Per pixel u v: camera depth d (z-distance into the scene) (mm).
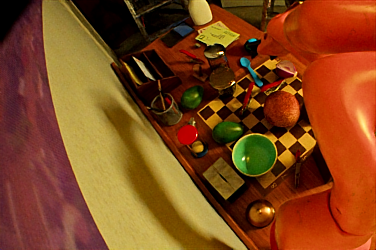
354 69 178
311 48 276
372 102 180
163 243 202
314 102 193
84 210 84
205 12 922
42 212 58
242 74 872
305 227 297
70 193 82
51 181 73
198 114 853
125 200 194
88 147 191
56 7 457
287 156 765
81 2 1358
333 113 181
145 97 839
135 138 411
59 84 204
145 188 270
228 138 757
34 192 59
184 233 279
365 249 377
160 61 951
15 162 56
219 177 686
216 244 380
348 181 206
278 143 780
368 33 221
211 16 966
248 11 1948
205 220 452
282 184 745
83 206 86
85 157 173
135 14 1418
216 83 779
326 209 301
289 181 744
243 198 753
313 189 726
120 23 1849
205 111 852
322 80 185
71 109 202
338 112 179
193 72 911
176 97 890
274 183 750
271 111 706
